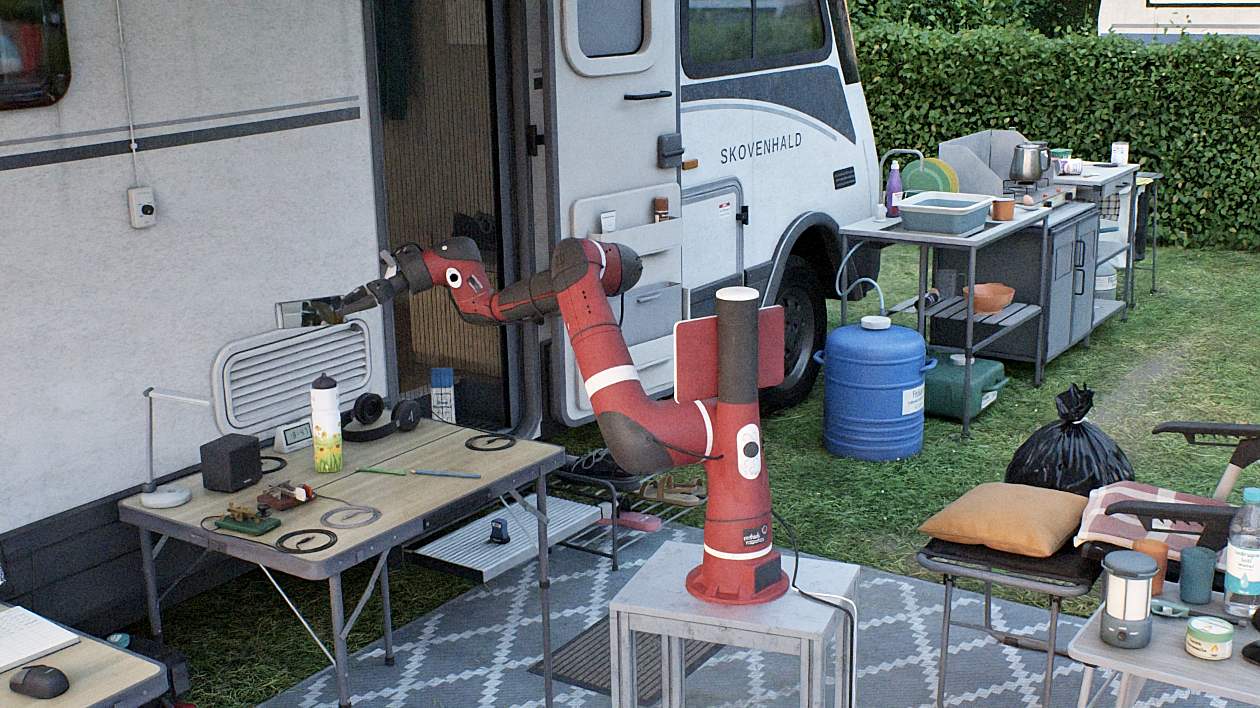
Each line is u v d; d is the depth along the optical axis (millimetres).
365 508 2982
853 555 4437
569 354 4282
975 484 5009
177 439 3233
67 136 2905
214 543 2871
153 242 3111
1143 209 7578
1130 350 6686
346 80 3517
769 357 2847
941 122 9472
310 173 3459
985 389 5645
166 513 2984
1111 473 4368
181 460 3250
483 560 3867
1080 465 4351
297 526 2899
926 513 4762
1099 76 8805
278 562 2772
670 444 2767
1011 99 9133
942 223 5379
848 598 2909
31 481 2939
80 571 3047
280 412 3459
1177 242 8768
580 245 2902
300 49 3383
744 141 5153
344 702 2835
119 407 3093
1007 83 9128
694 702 3561
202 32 3146
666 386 4643
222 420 3317
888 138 9729
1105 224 7464
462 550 3936
